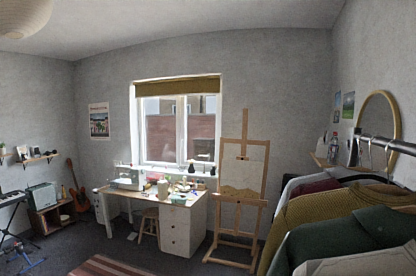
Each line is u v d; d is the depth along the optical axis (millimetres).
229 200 2194
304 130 1982
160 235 2367
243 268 2167
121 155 2991
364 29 843
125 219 3310
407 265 163
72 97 3020
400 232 237
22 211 2530
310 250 305
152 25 1846
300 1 1186
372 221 259
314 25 1545
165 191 2194
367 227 261
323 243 297
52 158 2901
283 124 2051
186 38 2141
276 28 1750
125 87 2642
